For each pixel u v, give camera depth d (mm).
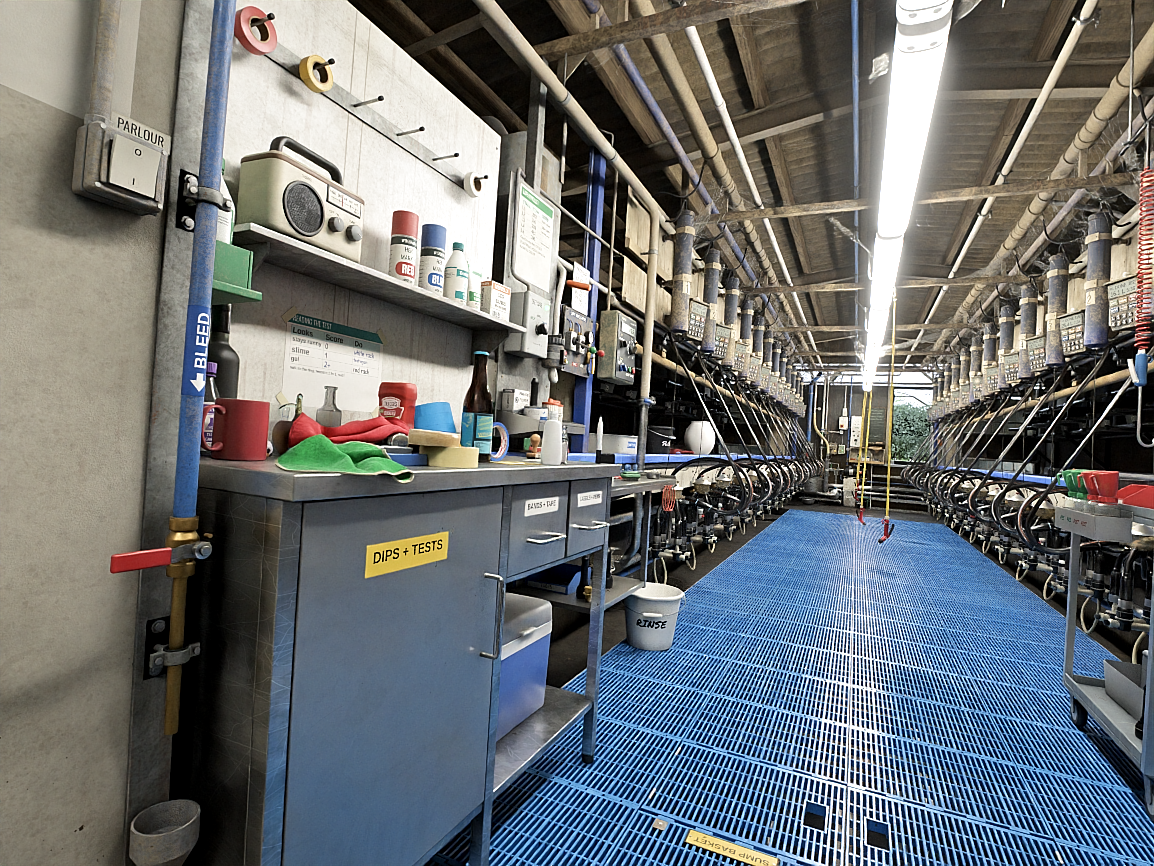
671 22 2084
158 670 763
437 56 3153
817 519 8760
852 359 11856
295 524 781
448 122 1782
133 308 724
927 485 6888
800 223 6069
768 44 3414
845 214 5894
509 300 1932
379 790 947
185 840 729
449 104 1782
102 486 703
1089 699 2001
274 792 769
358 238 1283
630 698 2251
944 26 1755
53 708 666
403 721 992
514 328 1865
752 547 5892
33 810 652
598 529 1714
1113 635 3739
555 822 1472
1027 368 4592
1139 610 2883
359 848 912
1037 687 2580
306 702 810
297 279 1336
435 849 1097
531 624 1604
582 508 1606
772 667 2699
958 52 3465
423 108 1680
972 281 4866
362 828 916
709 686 2381
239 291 853
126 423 723
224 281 862
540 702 1684
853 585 4417
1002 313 5330
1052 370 4090
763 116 3816
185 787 827
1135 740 1764
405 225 1488
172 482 773
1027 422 4072
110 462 709
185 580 747
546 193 2502
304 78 1273
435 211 1750
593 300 3004
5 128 603
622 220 5683
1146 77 2974
